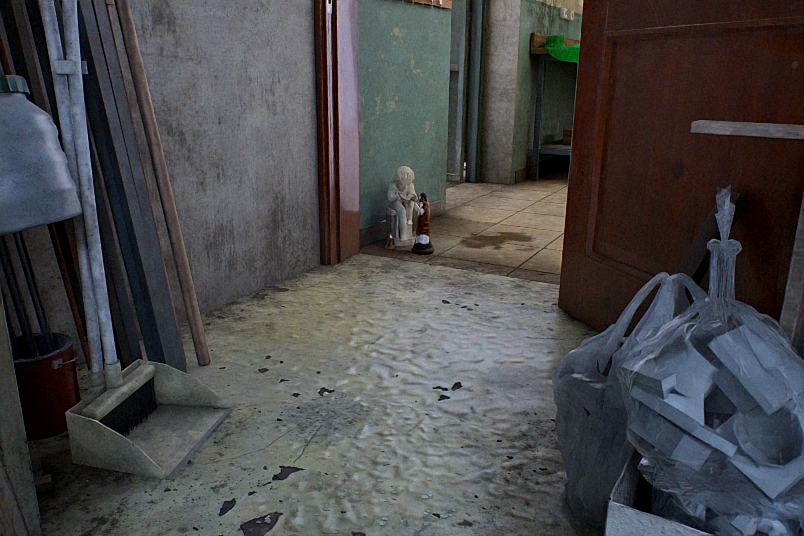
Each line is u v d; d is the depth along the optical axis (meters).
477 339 1.797
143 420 1.359
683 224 1.513
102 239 1.390
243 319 1.920
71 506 1.095
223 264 2.009
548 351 1.724
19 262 1.442
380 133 2.716
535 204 3.641
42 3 1.088
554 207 3.566
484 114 4.216
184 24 1.744
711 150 1.418
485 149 4.271
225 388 1.505
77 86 1.122
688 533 0.638
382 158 2.760
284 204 2.227
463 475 1.191
